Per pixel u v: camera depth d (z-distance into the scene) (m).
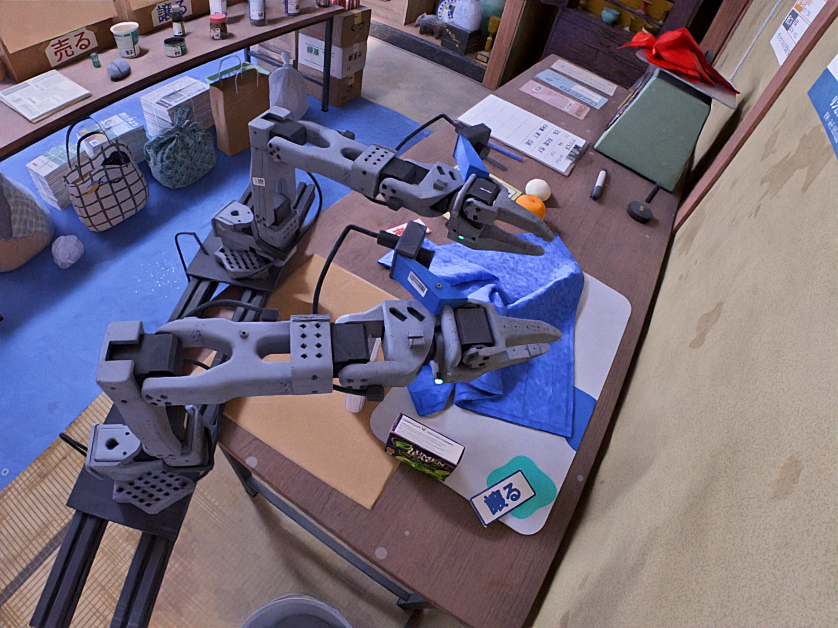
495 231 0.446
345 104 2.352
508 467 0.574
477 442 0.587
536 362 0.675
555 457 0.594
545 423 0.617
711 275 0.610
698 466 0.369
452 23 2.732
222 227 0.604
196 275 0.620
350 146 0.455
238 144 1.929
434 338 0.329
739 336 0.429
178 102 1.797
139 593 0.389
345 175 0.439
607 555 0.427
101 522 0.433
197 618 0.948
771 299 0.398
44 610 0.355
